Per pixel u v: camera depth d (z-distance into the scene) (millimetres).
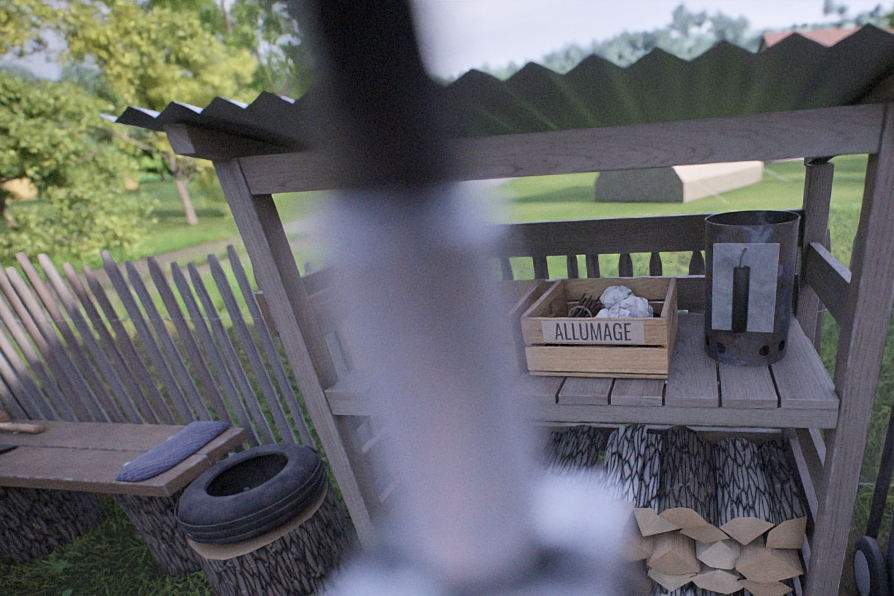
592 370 923
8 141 7058
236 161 790
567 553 108
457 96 72
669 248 1161
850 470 850
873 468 1912
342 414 996
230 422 1829
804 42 535
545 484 140
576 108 771
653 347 941
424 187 71
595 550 109
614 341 886
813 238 1079
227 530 1236
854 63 603
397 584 110
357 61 63
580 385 912
